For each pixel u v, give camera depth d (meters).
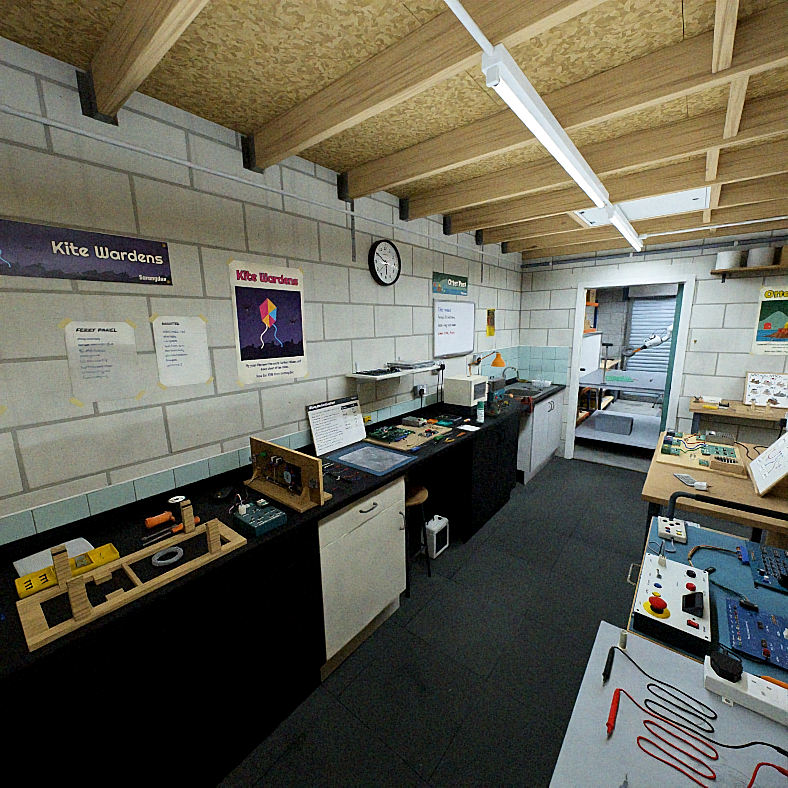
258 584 1.344
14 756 0.868
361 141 1.774
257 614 1.355
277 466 1.708
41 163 1.198
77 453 1.352
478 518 2.833
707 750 0.668
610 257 3.827
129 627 1.029
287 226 1.922
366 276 2.413
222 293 1.698
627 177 2.243
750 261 3.116
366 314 2.452
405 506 2.172
